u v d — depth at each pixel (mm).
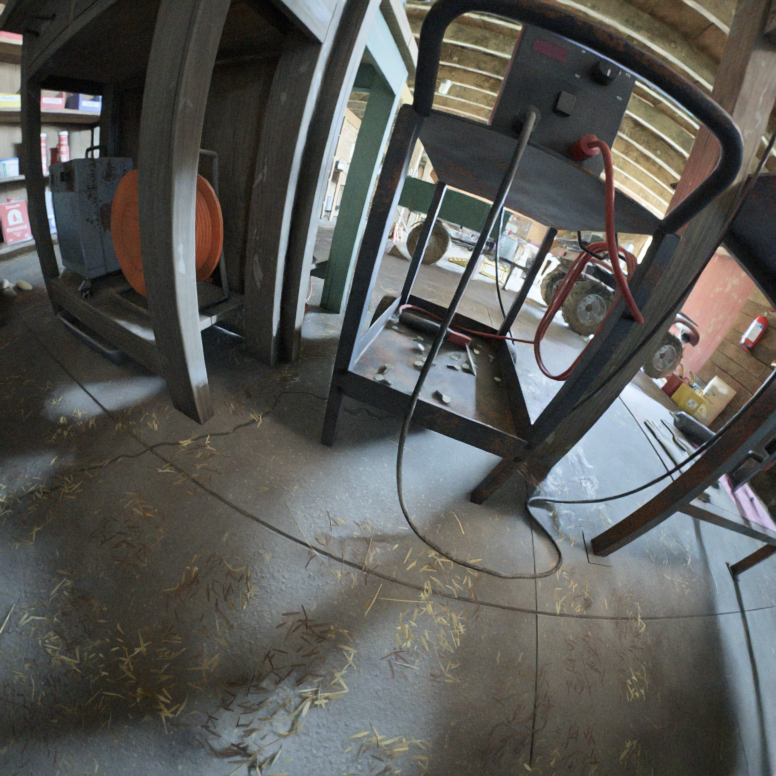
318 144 376
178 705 120
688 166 235
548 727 159
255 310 550
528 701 195
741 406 1318
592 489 581
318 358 715
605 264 1889
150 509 286
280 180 383
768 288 330
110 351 416
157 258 256
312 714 163
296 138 336
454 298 269
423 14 992
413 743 150
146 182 200
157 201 212
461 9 86
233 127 373
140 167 190
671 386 1953
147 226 234
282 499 383
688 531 514
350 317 338
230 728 123
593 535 456
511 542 419
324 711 169
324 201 3612
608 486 611
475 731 164
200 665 167
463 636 275
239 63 286
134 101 332
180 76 126
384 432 568
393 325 675
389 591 313
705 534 512
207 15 91
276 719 147
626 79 134
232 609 233
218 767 82
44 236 330
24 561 130
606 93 156
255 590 263
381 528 393
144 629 167
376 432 561
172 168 187
